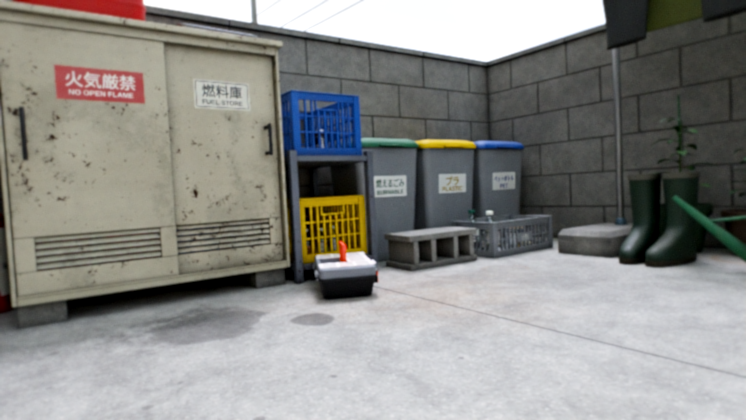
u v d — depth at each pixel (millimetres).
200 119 1666
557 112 2831
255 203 1783
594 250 2146
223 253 1714
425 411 750
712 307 1247
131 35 1516
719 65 2149
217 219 1701
